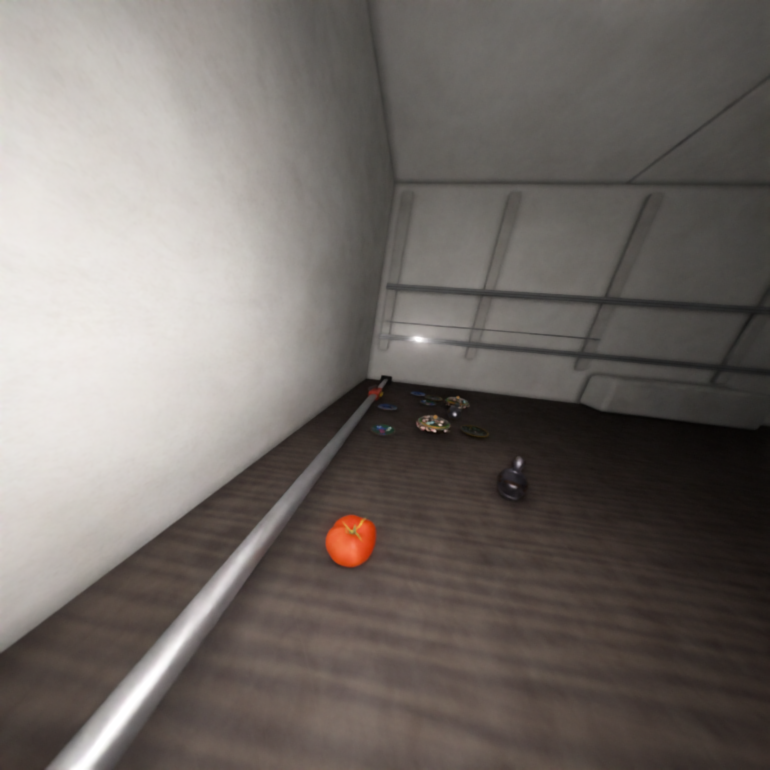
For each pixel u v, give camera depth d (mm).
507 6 664
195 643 222
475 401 1427
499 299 1552
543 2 650
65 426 242
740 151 1039
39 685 211
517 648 269
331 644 257
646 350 1499
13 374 203
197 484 424
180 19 267
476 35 733
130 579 302
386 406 1141
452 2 666
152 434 329
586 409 1491
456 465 659
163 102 267
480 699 228
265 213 454
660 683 251
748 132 953
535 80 840
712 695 246
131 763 179
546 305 1518
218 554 345
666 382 1460
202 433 412
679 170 1171
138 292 280
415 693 228
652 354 1500
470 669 248
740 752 211
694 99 853
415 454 700
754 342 1398
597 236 1376
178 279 321
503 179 1349
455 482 578
